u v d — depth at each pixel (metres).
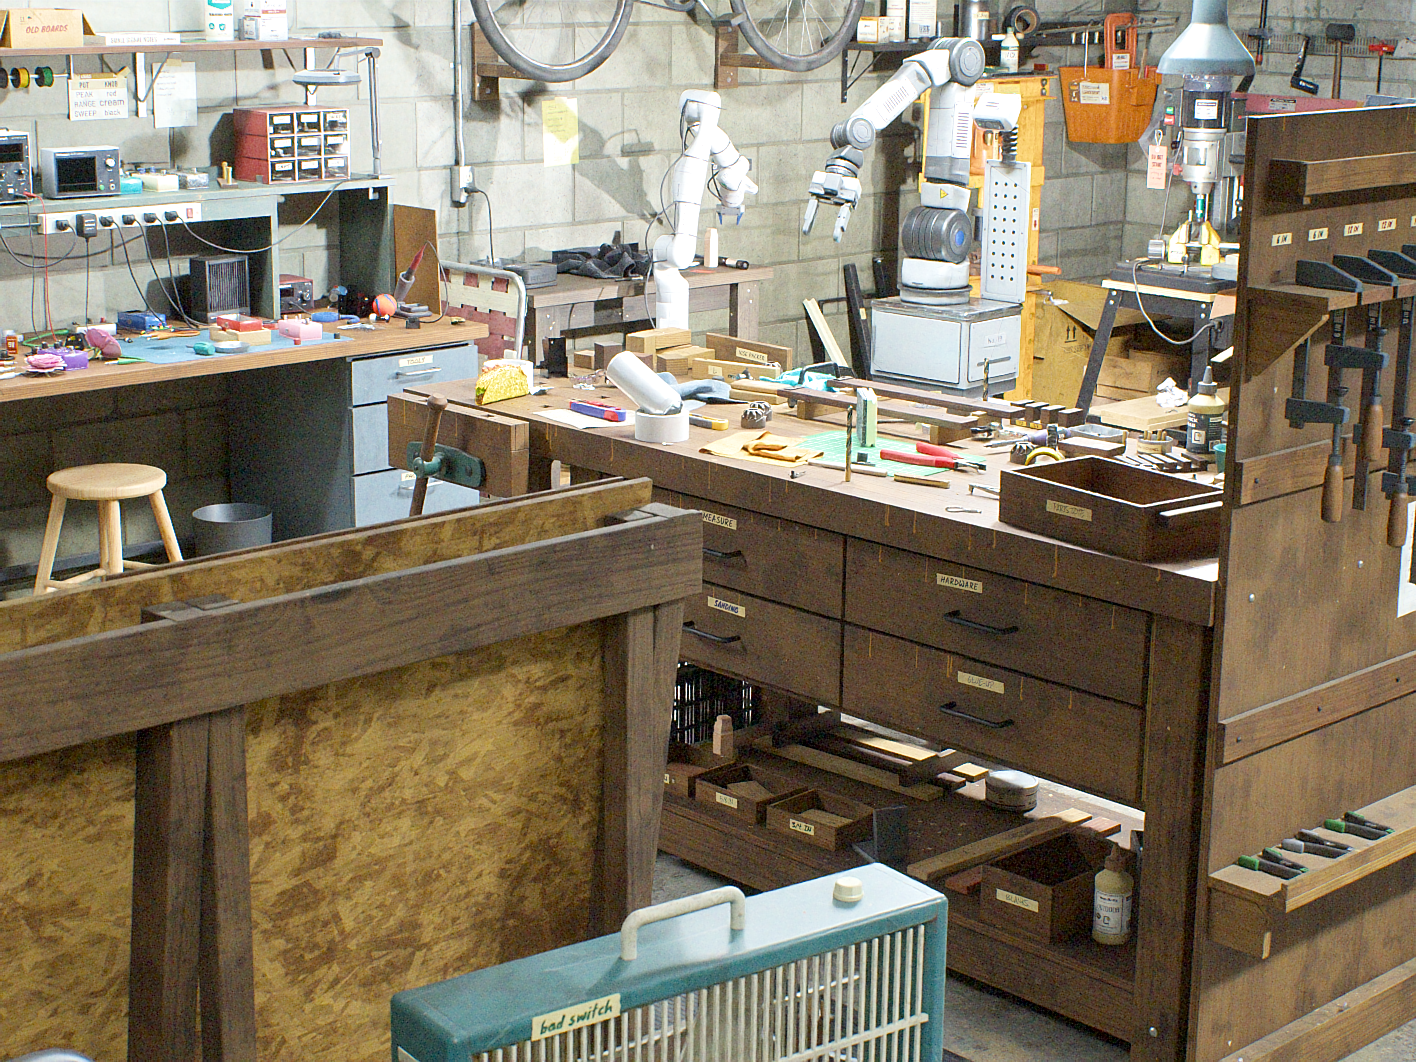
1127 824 4.573
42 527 6.444
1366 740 3.926
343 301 6.576
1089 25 8.674
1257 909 3.621
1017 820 4.586
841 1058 3.142
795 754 4.896
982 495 4.084
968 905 4.183
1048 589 3.864
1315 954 3.940
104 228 6.085
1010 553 3.838
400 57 6.964
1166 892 3.793
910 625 4.098
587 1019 2.052
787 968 4.314
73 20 6.023
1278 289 3.425
